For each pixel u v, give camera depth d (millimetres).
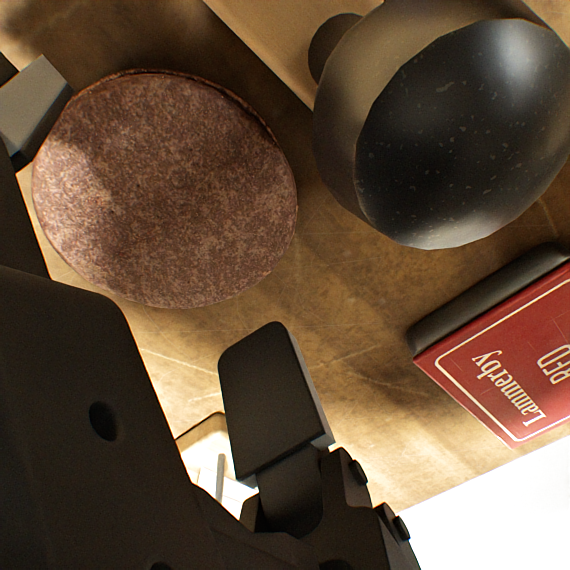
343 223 135
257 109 110
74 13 93
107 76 99
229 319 153
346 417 201
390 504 266
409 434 218
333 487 78
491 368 165
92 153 97
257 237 118
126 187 104
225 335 158
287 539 51
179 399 176
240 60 103
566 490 394
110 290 122
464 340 153
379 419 206
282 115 112
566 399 187
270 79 106
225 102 96
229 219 113
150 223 110
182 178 104
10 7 90
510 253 152
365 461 229
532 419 193
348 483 80
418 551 401
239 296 147
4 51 95
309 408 94
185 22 96
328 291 152
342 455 88
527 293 143
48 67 67
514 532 386
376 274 150
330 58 53
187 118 96
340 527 68
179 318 150
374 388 190
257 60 103
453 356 157
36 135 51
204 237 115
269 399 102
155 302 127
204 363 165
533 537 380
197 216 111
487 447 238
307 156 120
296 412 95
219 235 116
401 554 64
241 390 108
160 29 97
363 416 203
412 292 158
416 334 162
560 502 389
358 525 66
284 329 114
